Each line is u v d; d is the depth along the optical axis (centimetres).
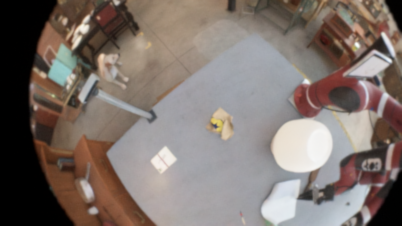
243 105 71.0
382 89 165.1
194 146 65.6
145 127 68.2
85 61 145.3
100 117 156.9
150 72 174.6
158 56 181.7
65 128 148.6
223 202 57.0
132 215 52.9
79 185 40.2
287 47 183.9
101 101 164.2
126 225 43.7
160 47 186.4
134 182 58.9
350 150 60.5
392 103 18.5
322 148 34.5
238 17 201.5
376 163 17.4
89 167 53.4
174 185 59.6
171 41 188.8
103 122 154.7
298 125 41.8
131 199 66.0
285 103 71.0
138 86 169.1
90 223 26.4
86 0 146.6
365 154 25.6
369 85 31.9
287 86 73.8
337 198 50.9
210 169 62.3
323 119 67.8
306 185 57.3
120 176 59.3
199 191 58.9
